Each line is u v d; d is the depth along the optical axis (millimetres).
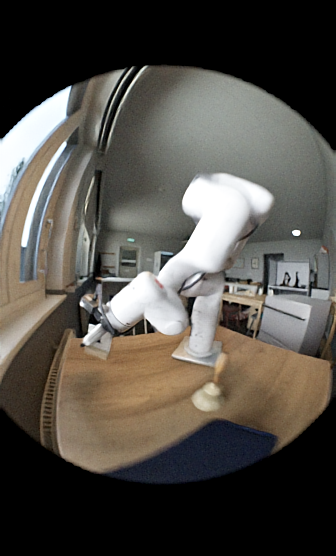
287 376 184
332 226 774
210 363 346
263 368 272
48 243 682
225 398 197
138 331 2067
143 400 208
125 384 256
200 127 735
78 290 1445
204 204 209
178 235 5611
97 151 819
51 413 104
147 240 5747
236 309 2010
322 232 1731
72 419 91
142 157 1341
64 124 193
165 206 2984
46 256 622
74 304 1166
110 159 1303
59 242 726
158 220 3971
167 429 124
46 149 231
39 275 600
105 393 207
